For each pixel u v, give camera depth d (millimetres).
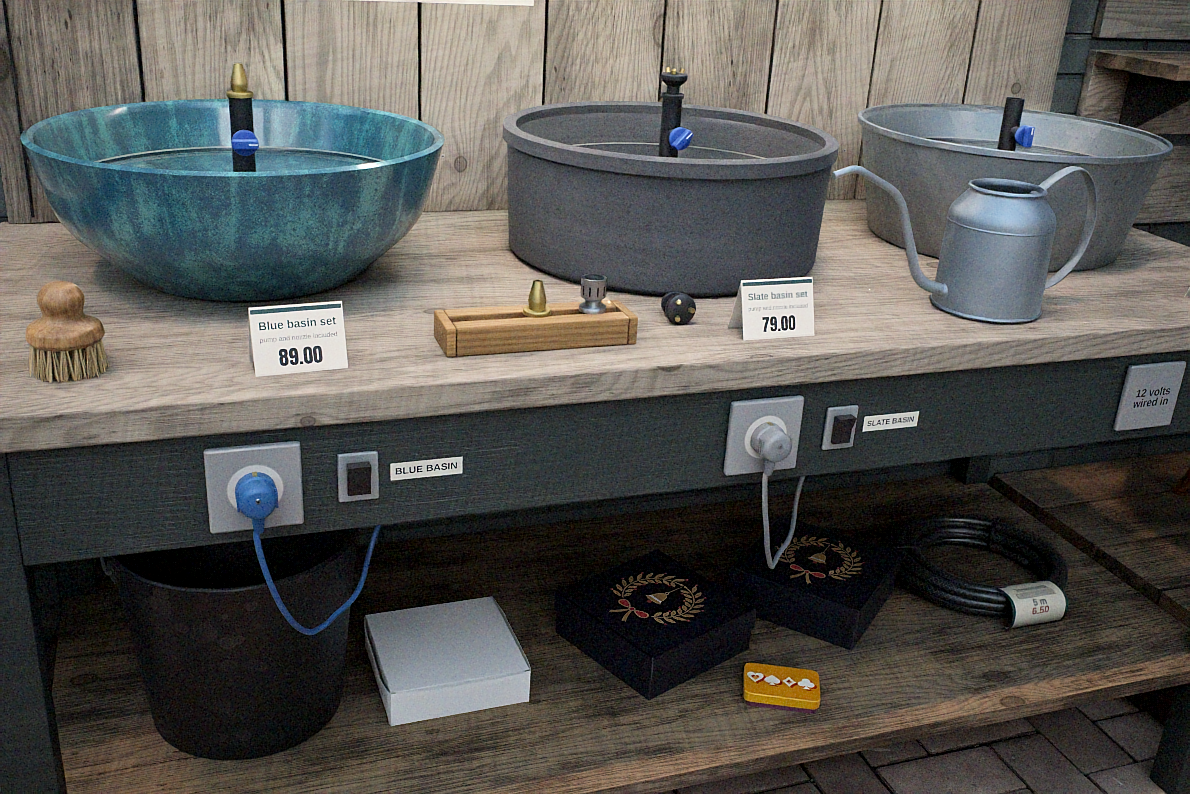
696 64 1720
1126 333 1347
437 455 1124
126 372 1065
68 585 1676
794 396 1232
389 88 1587
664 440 1205
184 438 1035
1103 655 1687
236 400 1026
